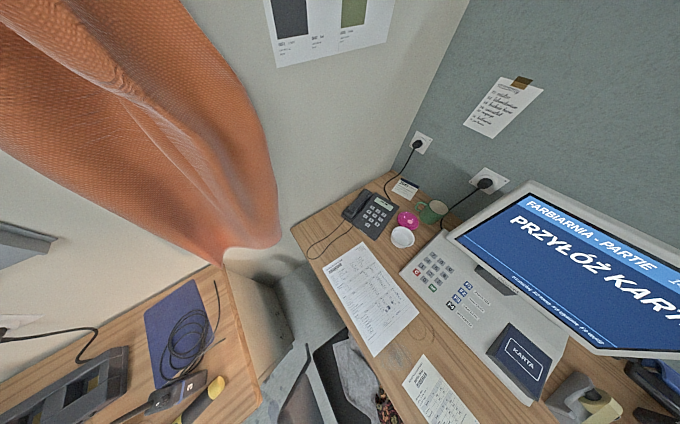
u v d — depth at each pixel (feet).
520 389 1.361
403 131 2.446
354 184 2.749
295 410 1.277
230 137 0.831
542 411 1.348
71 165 0.567
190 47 0.542
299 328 3.568
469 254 1.687
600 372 1.475
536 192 1.161
